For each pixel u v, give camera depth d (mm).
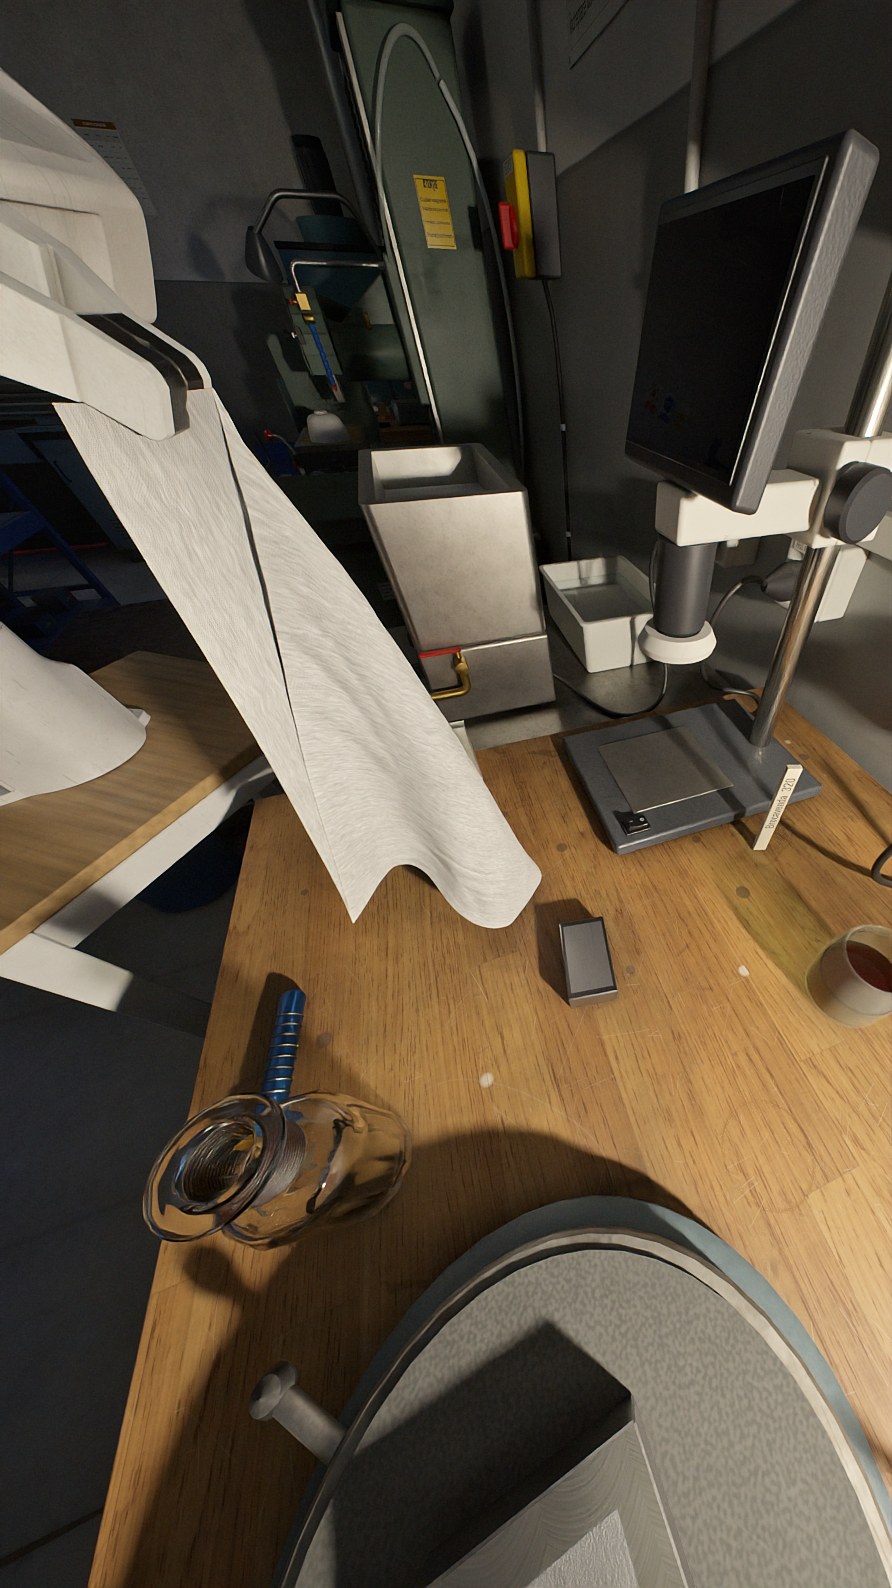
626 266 691
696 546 297
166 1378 216
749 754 501
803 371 197
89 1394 748
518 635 582
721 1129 284
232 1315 230
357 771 234
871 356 269
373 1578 154
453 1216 256
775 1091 298
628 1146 278
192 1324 228
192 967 1243
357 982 346
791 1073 306
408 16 878
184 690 608
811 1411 178
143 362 113
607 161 660
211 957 1263
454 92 953
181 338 3031
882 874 417
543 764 519
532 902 395
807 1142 280
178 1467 199
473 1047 316
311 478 1031
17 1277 839
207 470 139
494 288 1342
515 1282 202
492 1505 162
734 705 566
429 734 218
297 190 941
